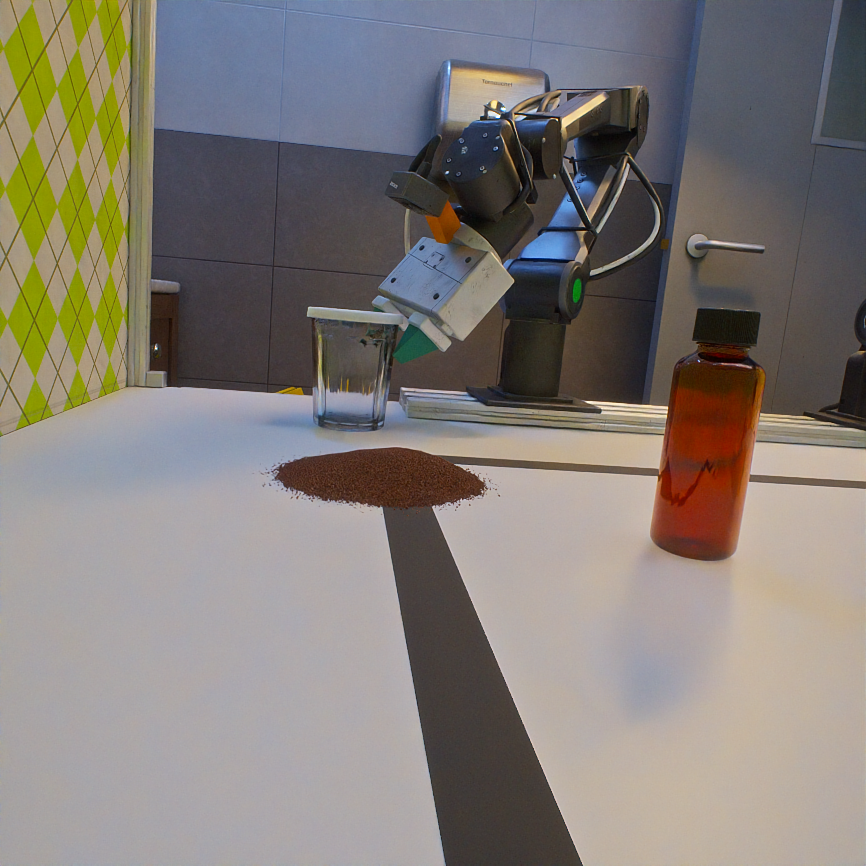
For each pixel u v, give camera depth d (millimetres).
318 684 212
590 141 883
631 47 1741
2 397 498
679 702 219
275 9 1657
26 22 496
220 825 152
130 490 394
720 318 342
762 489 542
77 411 617
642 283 1851
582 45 1730
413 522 380
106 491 388
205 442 536
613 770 183
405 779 172
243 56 1670
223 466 467
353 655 231
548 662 238
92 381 681
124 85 718
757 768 189
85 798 156
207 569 292
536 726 200
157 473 435
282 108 1699
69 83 579
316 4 1663
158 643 228
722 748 197
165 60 1657
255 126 1701
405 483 433
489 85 1579
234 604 261
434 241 691
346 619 257
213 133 1696
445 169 611
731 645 263
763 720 213
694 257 1583
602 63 1742
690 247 1572
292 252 1762
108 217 696
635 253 798
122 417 607
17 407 523
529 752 187
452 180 603
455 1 1688
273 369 1811
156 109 1675
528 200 688
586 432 750
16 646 218
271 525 355
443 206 621
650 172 1801
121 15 694
